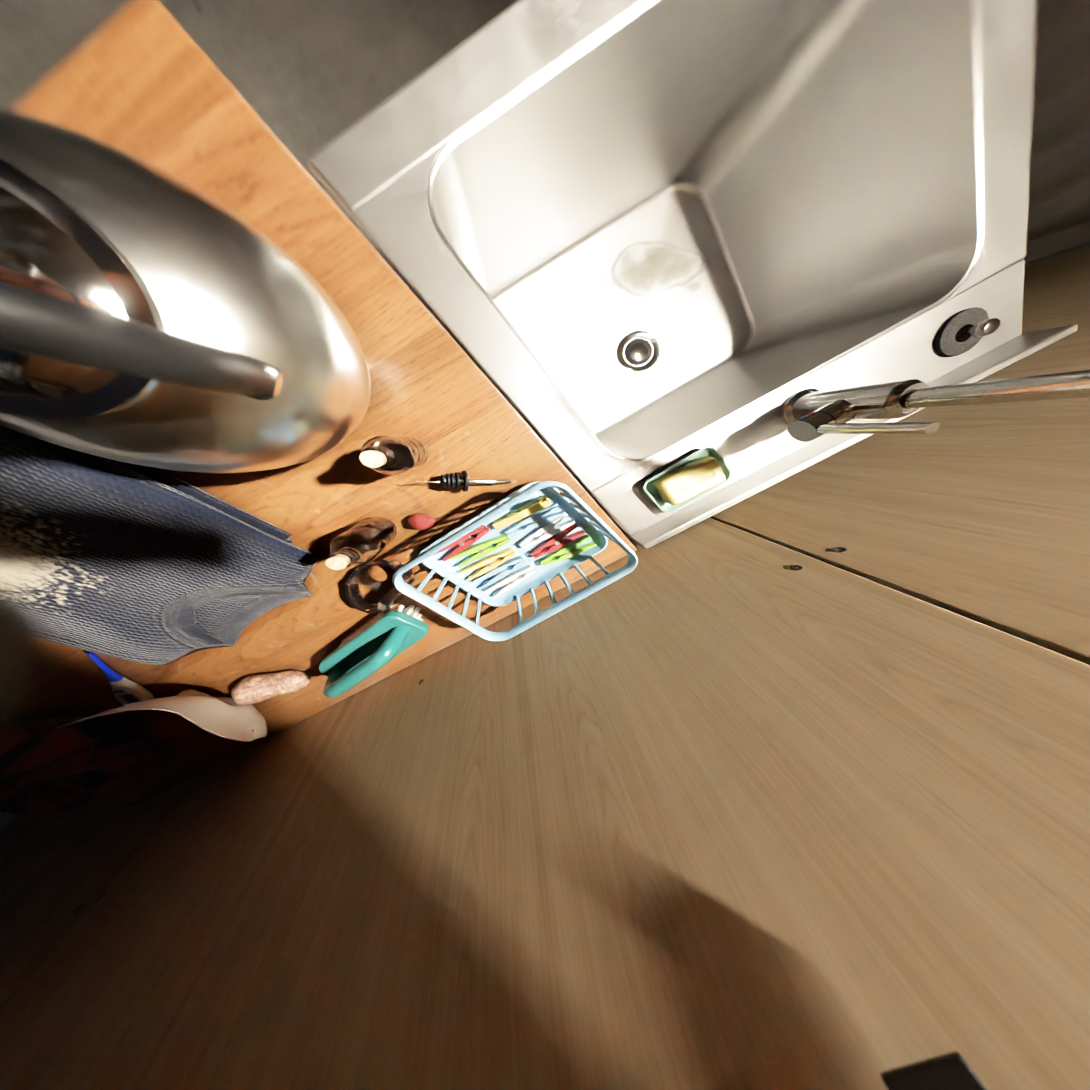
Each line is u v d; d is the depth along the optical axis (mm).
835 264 416
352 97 728
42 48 641
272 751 435
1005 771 128
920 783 136
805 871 132
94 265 120
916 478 280
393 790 274
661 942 134
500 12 702
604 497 392
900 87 287
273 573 319
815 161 360
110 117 188
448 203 273
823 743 162
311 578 354
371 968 176
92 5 627
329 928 205
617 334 541
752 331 569
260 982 198
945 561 208
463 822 220
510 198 314
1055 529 193
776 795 155
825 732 166
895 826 130
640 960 133
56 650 350
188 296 136
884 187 337
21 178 108
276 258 167
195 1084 171
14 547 243
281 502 310
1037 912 102
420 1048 143
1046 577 175
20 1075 224
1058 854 109
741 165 412
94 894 360
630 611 318
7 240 108
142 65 182
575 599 324
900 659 176
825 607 222
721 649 234
